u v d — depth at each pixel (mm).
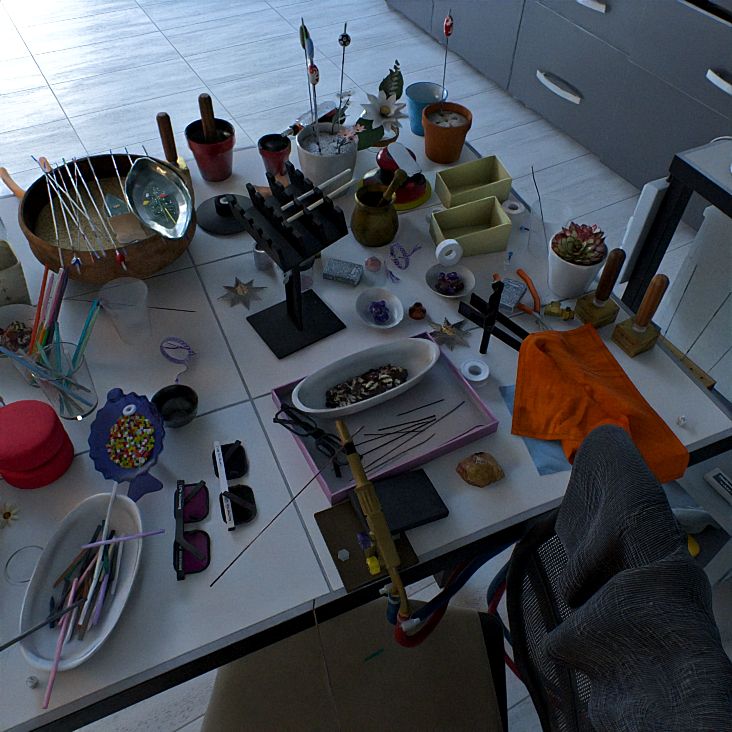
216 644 821
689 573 652
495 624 1156
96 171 1298
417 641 929
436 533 921
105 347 1120
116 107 3028
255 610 848
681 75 2253
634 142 2537
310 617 864
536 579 946
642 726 639
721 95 2159
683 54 2221
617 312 1168
